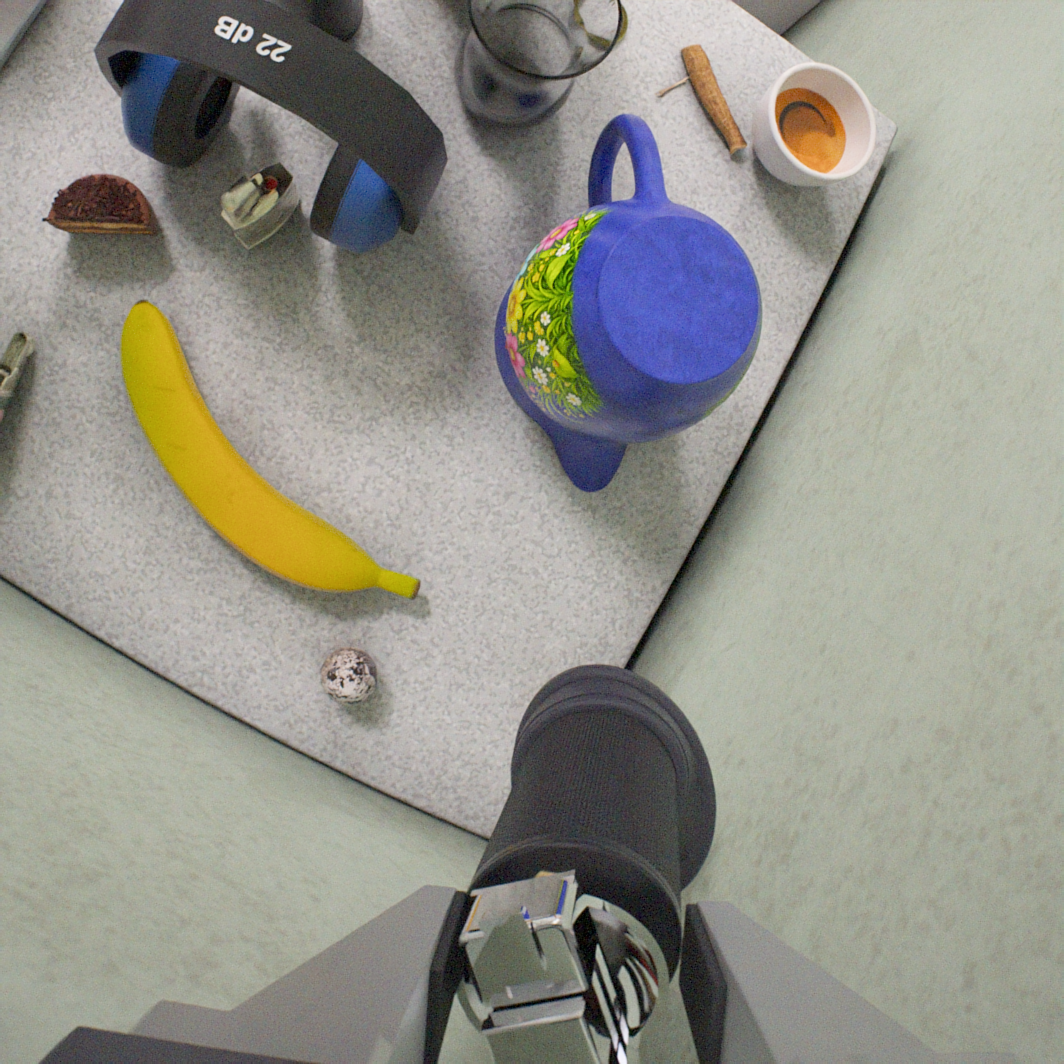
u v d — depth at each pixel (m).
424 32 0.413
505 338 0.390
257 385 0.379
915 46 0.552
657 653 0.409
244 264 0.383
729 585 0.387
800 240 0.452
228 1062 0.057
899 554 0.288
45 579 0.346
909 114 0.501
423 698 0.382
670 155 0.438
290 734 0.366
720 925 0.122
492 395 0.405
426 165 0.314
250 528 0.343
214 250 0.380
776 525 0.381
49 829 0.207
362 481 0.386
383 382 0.393
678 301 0.300
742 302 0.306
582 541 0.408
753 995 0.094
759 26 0.460
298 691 0.369
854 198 0.463
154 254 0.373
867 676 0.265
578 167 0.426
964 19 0.496
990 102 0.409
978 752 0.203
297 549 0.347
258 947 0.212
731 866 0.262
